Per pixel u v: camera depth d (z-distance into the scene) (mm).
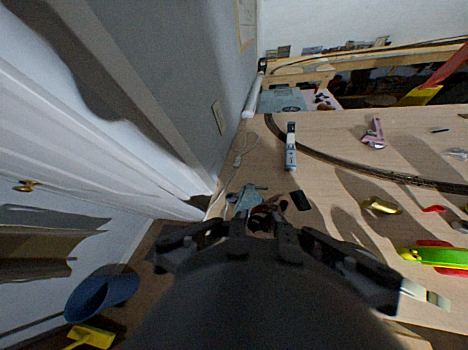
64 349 619
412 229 284
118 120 181
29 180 586
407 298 219
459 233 270
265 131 621
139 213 1223
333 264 84
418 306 211
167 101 201
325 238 96
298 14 1545
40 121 207
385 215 309
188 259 68
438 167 381
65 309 793
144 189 510
